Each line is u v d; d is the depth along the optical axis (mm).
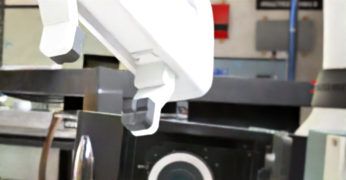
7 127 5338
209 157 645
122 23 561
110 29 569
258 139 623
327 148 490
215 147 645
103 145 639
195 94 608
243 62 7981
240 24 8431
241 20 8430
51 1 504
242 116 1895
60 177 6813
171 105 2512
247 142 651
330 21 825
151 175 638
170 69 585
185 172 630
